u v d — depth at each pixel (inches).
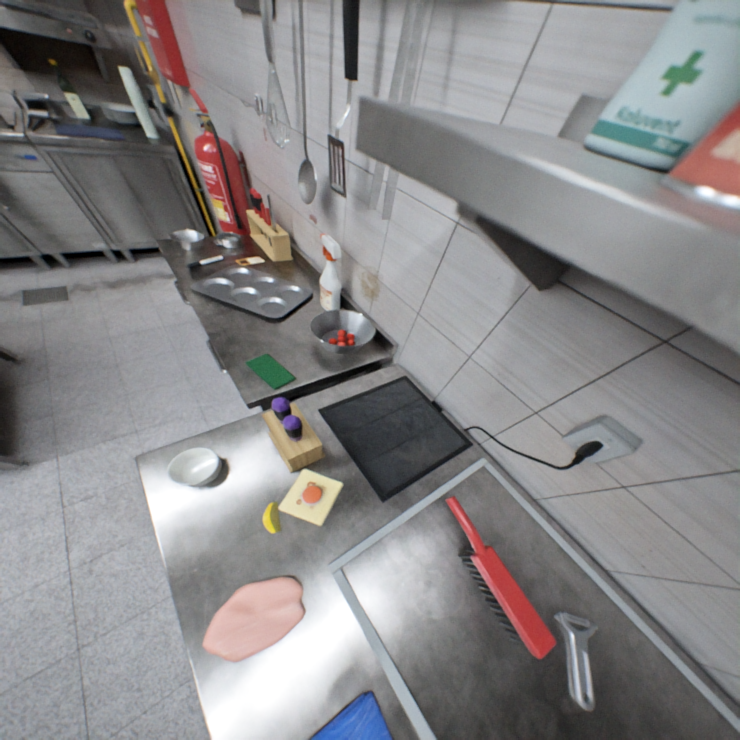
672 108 7.89
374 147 7.97
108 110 69.28
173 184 75.96
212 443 22.95
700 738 16.67
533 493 25.75
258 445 23.56
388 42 17.35
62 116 65.72
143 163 69.67
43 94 66.02
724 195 5.33
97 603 37.59
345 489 22.48
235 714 14.10
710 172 5.37
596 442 16.45
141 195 74.45
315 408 27.04
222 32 32.73
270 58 23.68
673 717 17.06
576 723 16.12
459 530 22.00
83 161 64.94
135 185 72.24
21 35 60.59
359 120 7.96
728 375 12.01
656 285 4.53
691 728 16.88
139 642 35.99
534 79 12.70
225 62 35.48
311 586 18.02
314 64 23.25
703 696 17.99
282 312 34.86
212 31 34.53
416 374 32.80
